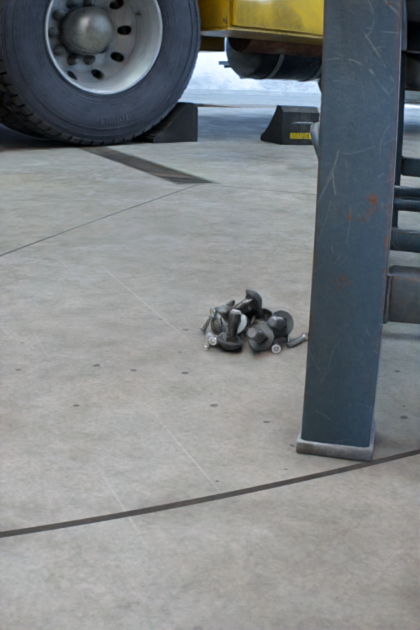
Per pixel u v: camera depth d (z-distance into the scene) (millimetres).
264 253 1391
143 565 497
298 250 1424
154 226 1605
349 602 461
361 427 640
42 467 620
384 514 563
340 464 641
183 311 1043
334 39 557
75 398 757
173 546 520
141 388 787
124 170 2518
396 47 548
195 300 1094
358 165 581
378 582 481
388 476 620
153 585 476
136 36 3491
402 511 567
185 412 735
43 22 3031
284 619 445
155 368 841
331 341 626
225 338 897
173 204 1878
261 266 1297
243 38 4333
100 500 575
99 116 3293
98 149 3232
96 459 638
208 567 497
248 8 3562
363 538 532
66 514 553
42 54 3062
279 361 872
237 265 1298
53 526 540
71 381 798
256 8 3590
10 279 1179
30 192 2039
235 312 888
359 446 645
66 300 1078
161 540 527
